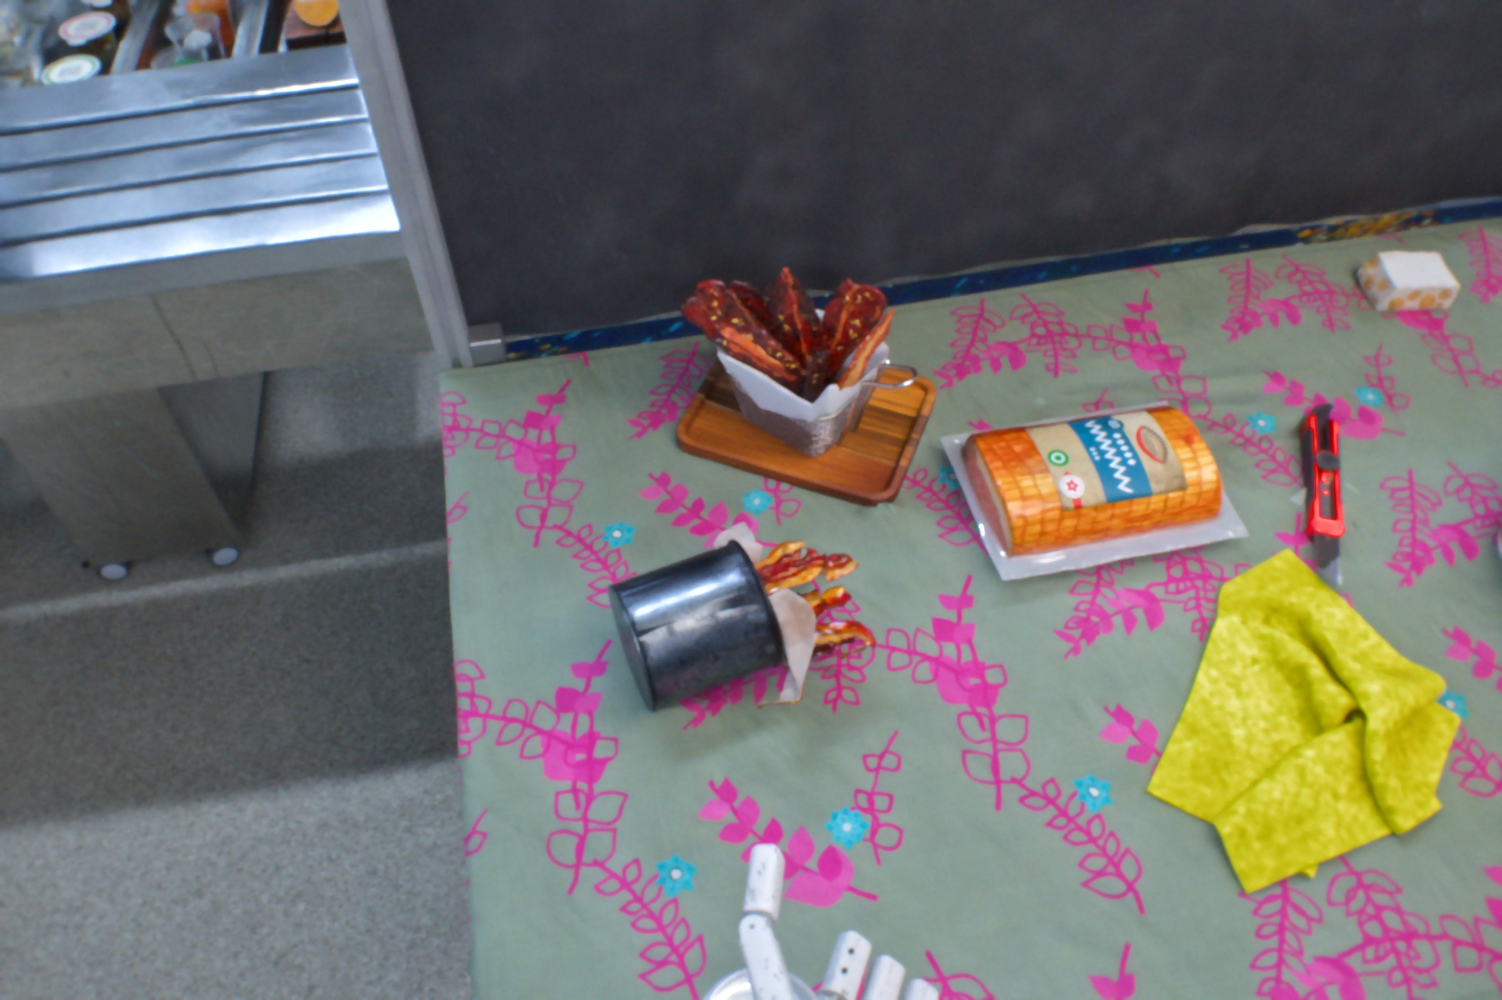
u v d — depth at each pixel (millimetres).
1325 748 757
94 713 1703
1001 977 690
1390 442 975
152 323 1453
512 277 1019
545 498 939
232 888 1528
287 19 1580
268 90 1248
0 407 1503
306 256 1088
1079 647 843
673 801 765
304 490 1991
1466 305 1094
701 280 1072
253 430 1983
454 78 868
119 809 1601
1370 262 1098
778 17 889
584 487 946
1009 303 1095
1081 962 695
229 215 1099
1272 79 1025
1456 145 1145
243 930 1491
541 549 904
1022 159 1048
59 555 1899
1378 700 751
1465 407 1003
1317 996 677
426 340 1563
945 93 971
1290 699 808
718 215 1016
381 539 1920
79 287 1061
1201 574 885
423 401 2132
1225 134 1068
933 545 905
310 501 1975
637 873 734
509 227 978
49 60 1569
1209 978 686
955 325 1075
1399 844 739
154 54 1549
